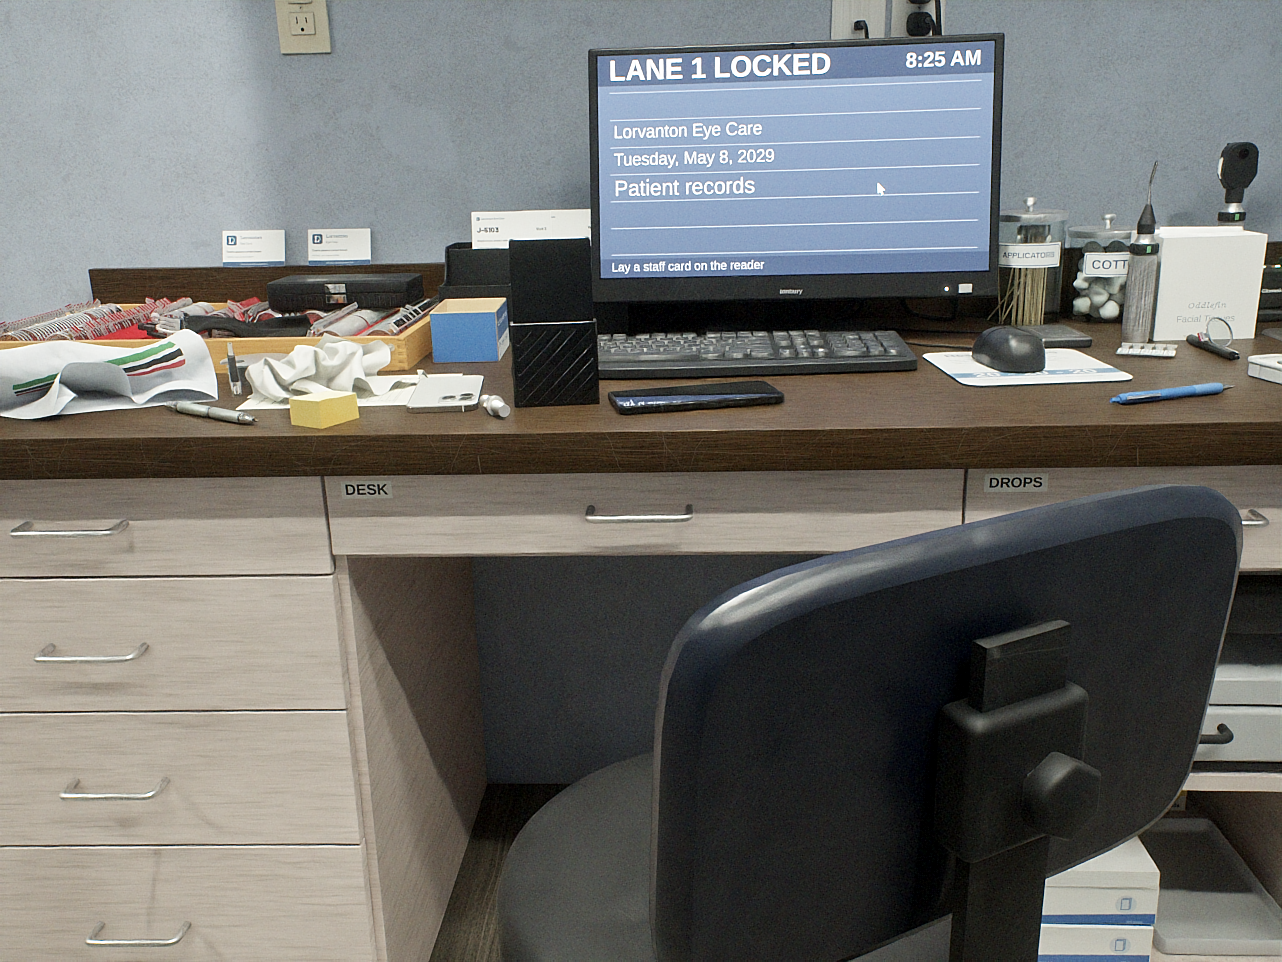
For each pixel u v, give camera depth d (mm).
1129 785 699
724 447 1073
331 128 1640
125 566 1182
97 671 1218
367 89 1623
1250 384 1185
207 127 1649
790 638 524
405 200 1663
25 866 1291
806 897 592
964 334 1511
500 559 1815
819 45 1428
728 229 1458
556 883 853
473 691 1822
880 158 1434
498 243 1614
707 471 1081
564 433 1077
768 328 1534
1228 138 1585
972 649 575
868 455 1068
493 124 1627
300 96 1630
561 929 806
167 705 1225
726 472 1122
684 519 1101
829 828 583
